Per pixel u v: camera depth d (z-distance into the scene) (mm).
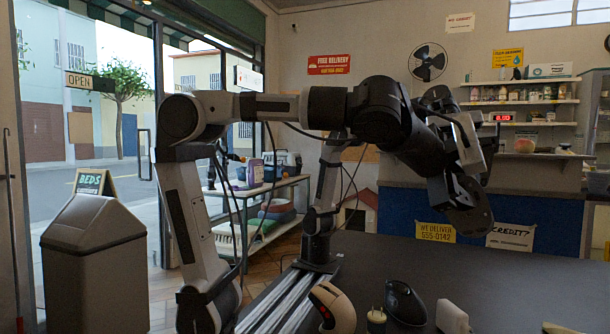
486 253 1101
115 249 1602
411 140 382
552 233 1549
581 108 3057
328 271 877
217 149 2817
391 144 393
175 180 424
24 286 1681
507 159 1592
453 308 625
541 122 3147
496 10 3397
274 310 688
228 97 397
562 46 3215
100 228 1525
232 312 473
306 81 4268
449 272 941
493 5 3403
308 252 932
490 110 3501
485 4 3429
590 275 933
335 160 877
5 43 1555
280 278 894
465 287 847
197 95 405
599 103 2868
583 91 3034
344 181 4195
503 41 3398
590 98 2904
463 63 3557
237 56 3570
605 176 1475
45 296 1598
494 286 855
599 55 3113
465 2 3497
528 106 3367
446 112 560
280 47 4365
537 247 1578
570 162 1497
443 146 420
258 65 4010
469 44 3519
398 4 3754
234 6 3426
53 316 1583
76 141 1960
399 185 1788
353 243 1188
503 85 3273
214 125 433
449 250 1126
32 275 1756
